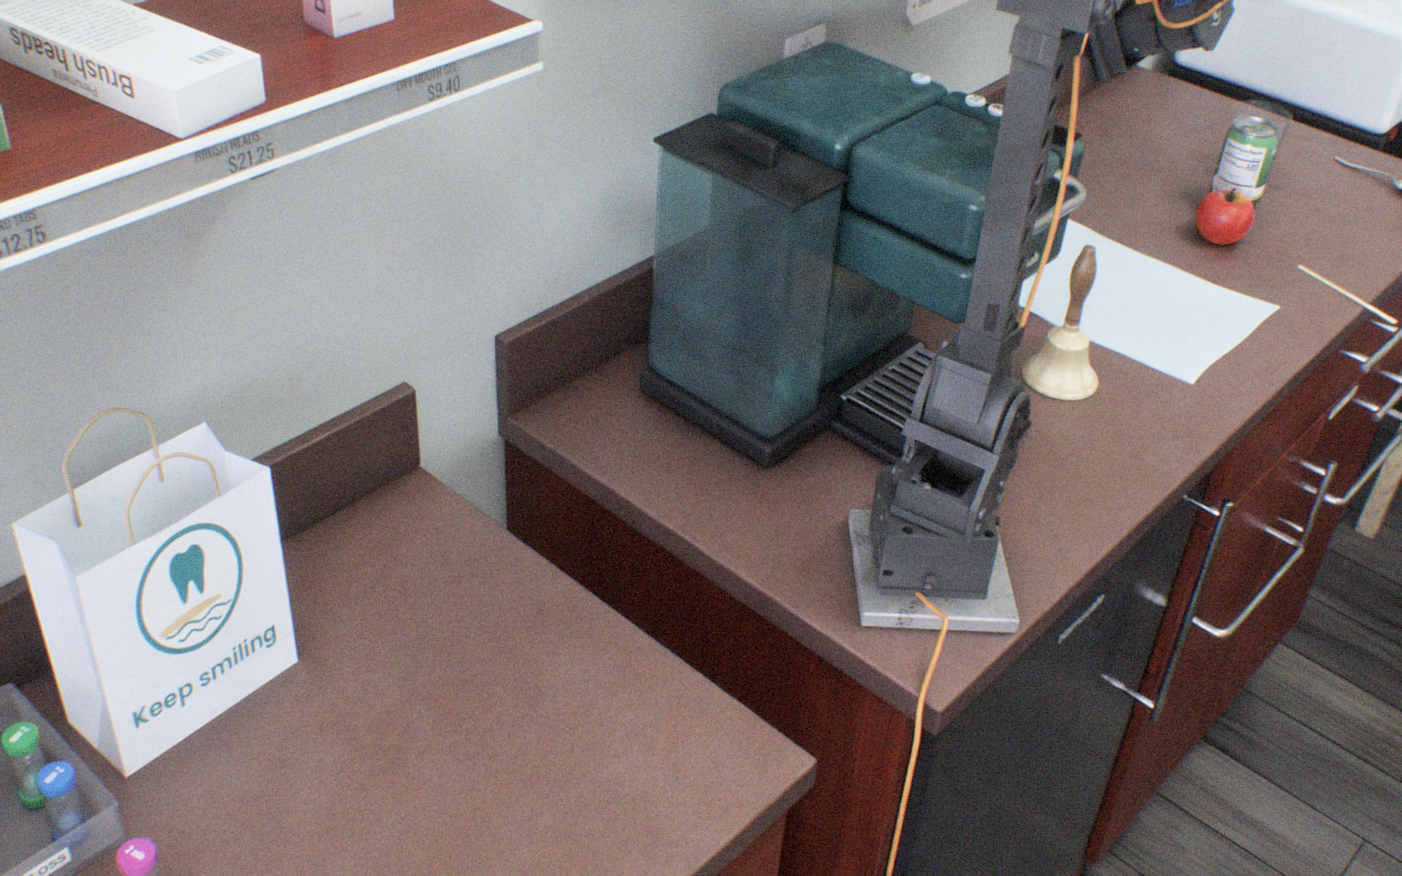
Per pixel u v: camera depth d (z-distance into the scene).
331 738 1.140
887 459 1.441
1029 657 1.407
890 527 1.248
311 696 1.173
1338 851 2.213
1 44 0.911
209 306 1.164
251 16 0.995
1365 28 2.111
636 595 1.462
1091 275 1.499
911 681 1.219
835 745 1.330
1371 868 2.191
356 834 1.070
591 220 1.474
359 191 1.229
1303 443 1.886
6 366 1.052
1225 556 1.828
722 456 1.446
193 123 0.849
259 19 0.991
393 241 1.283
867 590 1.280
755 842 1.166
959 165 1.280
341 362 1.299
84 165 0.816
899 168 1.280
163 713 1.101
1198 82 2.319
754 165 1.319
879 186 1.300
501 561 1.310
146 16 0.910
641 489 1.400
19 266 1.025
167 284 1.125
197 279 1.144
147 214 0.841
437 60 0.955
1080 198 1.284
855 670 1.250
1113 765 1.956
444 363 1.402
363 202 1.238
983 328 1.183
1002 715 1.423
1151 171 1.993
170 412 1.180
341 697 1.173
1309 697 2.464
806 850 1.432
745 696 1.400
